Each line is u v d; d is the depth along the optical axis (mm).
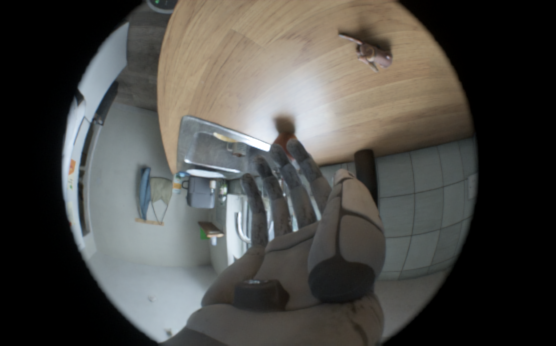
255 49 80
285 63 96
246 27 55
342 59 77
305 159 104
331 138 258
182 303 439
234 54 84
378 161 337
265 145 311
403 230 205
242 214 1260
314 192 95
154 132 1187
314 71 102
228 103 161
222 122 212
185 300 504
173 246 1135
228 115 191
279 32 61
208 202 1055
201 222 1390
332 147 308
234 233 1157
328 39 59
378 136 210
